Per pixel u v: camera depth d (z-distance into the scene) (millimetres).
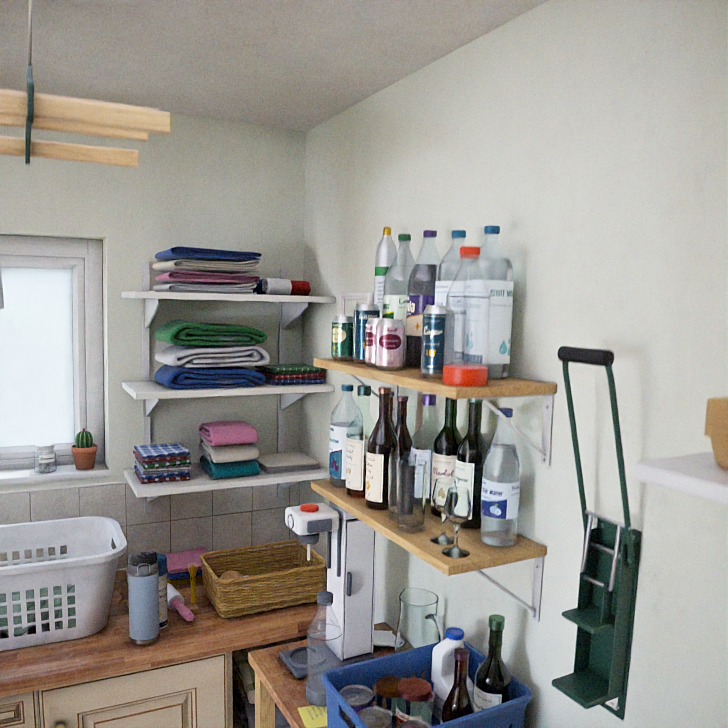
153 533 2323
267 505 2515
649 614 1141
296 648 1763
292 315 2358
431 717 1508
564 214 1304
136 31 1525
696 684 1057
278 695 1586
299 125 2352
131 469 2240
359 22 1461
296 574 2022
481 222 1538
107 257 2161
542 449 1368
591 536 1225
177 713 1812
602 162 1214
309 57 1684
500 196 1475
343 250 2183
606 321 1218
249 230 2376
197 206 2281
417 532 1436
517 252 1431
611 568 1151
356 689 1432
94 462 2237
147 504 2288
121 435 2239
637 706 1164
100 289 2263
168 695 1798
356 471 1666
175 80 1879
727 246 1000
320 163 2331
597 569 1240
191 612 1912
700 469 840
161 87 1944
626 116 1161
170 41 1587
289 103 2089
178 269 2089
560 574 1335
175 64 1748
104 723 1719
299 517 1634
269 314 2443
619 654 1168
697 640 1056
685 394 1073
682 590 1082
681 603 1084
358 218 2084
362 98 2020
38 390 2228
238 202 2347
